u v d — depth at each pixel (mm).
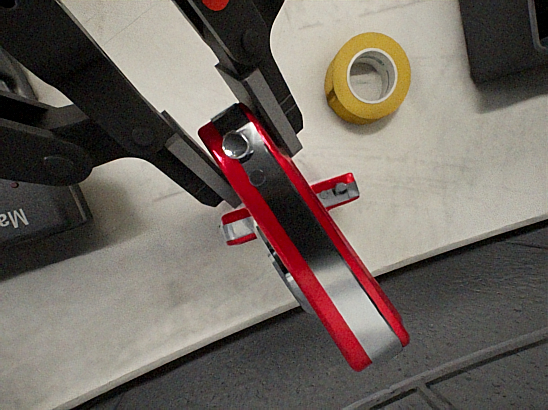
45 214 185
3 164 71
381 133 262
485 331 214
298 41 249
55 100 218
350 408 182
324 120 253
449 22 272
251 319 242
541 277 262
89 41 63
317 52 252
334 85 235
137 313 227
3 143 69
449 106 273
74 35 61
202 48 235
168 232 230
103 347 223
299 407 193
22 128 70
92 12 223
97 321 222
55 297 218
